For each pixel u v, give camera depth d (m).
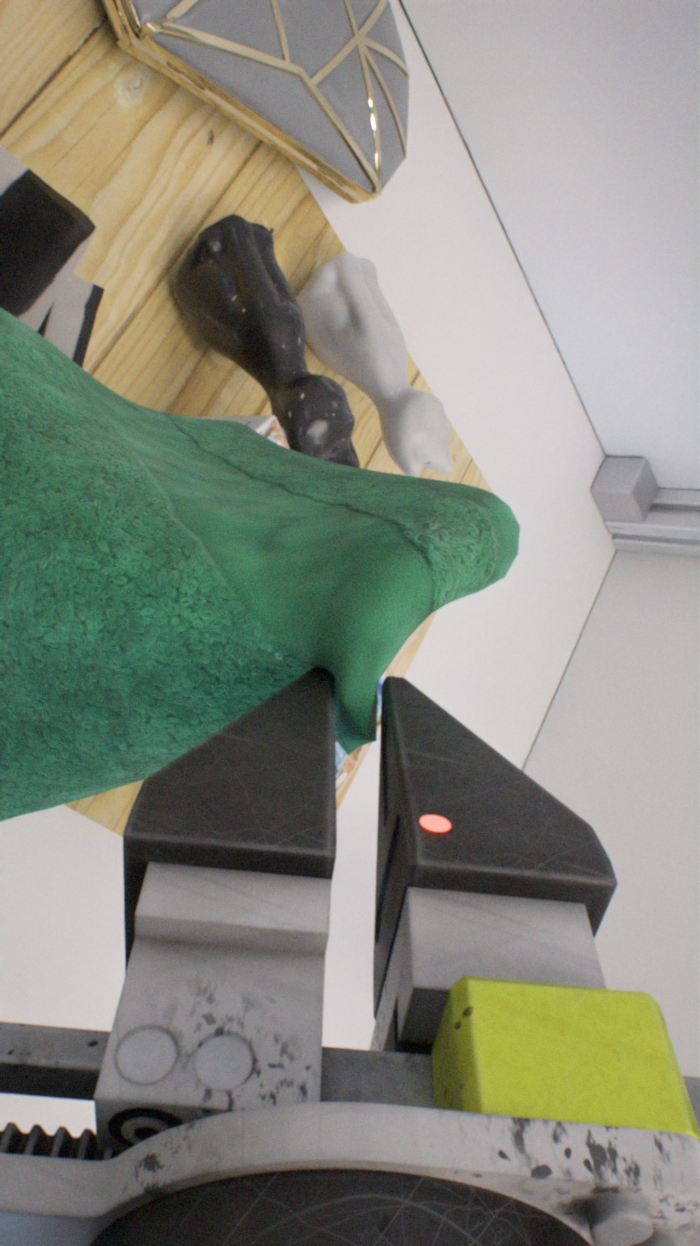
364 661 0.152
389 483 0.208
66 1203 0.082
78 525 0.178
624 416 0.672
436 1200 0.075
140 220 0.370
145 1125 0.088
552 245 0.564
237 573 0.169
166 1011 0.095
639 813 0.626
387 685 0.161
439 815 0.117
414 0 0.467
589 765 0.666
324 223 0.449
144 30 0.318
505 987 0.092
